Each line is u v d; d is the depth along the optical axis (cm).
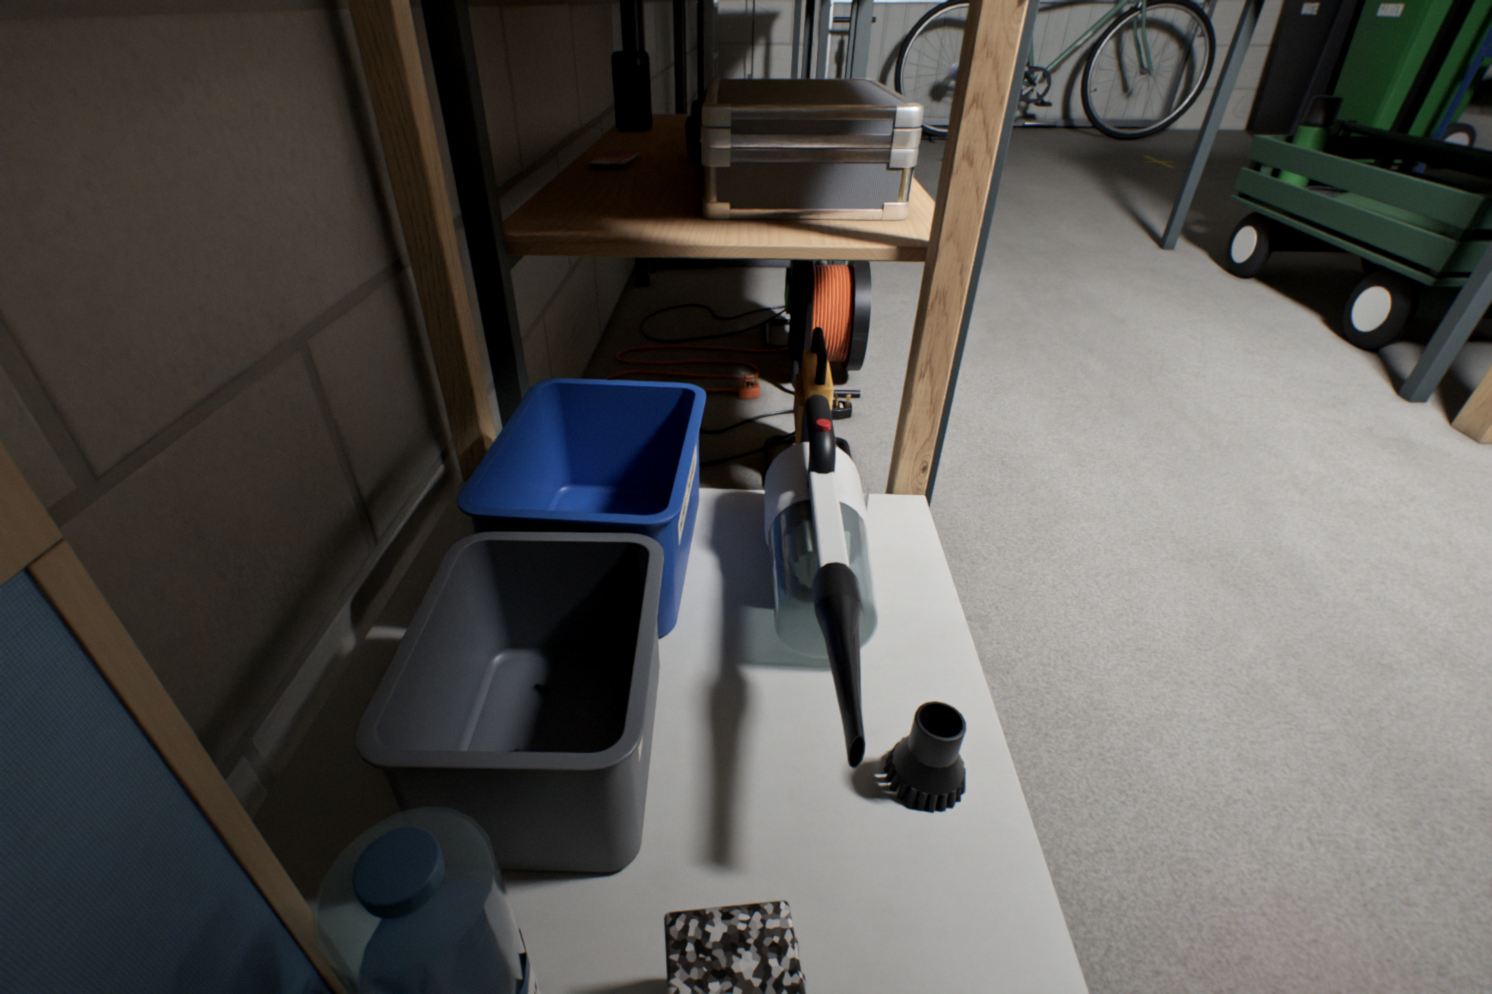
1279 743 80.0
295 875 47.9
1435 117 340.6
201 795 29.2
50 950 23.2
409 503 78.6
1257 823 72.2
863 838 50.0
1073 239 247.9
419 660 47.9
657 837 50.0
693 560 74.7
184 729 28.2
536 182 120.1
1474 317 136.9
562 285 139.2
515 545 56.7
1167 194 305.1
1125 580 102.4
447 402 81.0
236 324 51.0
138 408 43.0
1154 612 97.1
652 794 52.7
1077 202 293.0
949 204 66.0
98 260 40.1
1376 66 341.9
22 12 35.6
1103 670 88.7
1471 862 69.0
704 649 64.5
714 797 52.5
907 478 83.5
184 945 28.9
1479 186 318.3
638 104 155.0
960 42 440.0
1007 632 94.0
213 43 48.0
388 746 43.6
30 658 22.2
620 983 42.6
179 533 46.5
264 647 55.2
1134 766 77.6
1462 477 124.5
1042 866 48.4
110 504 41.3
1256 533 111.5
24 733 22.1
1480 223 143.0
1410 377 147.3
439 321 75.4
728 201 92.7
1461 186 190.5
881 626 66.9
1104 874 68.0
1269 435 136.5
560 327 138.4
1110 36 393.3
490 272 84.8
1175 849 70.0
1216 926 64.2
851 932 44.9
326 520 62.9
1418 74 208.3
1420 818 72.7
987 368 161.2
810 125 87.5
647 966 43.4
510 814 43.8
